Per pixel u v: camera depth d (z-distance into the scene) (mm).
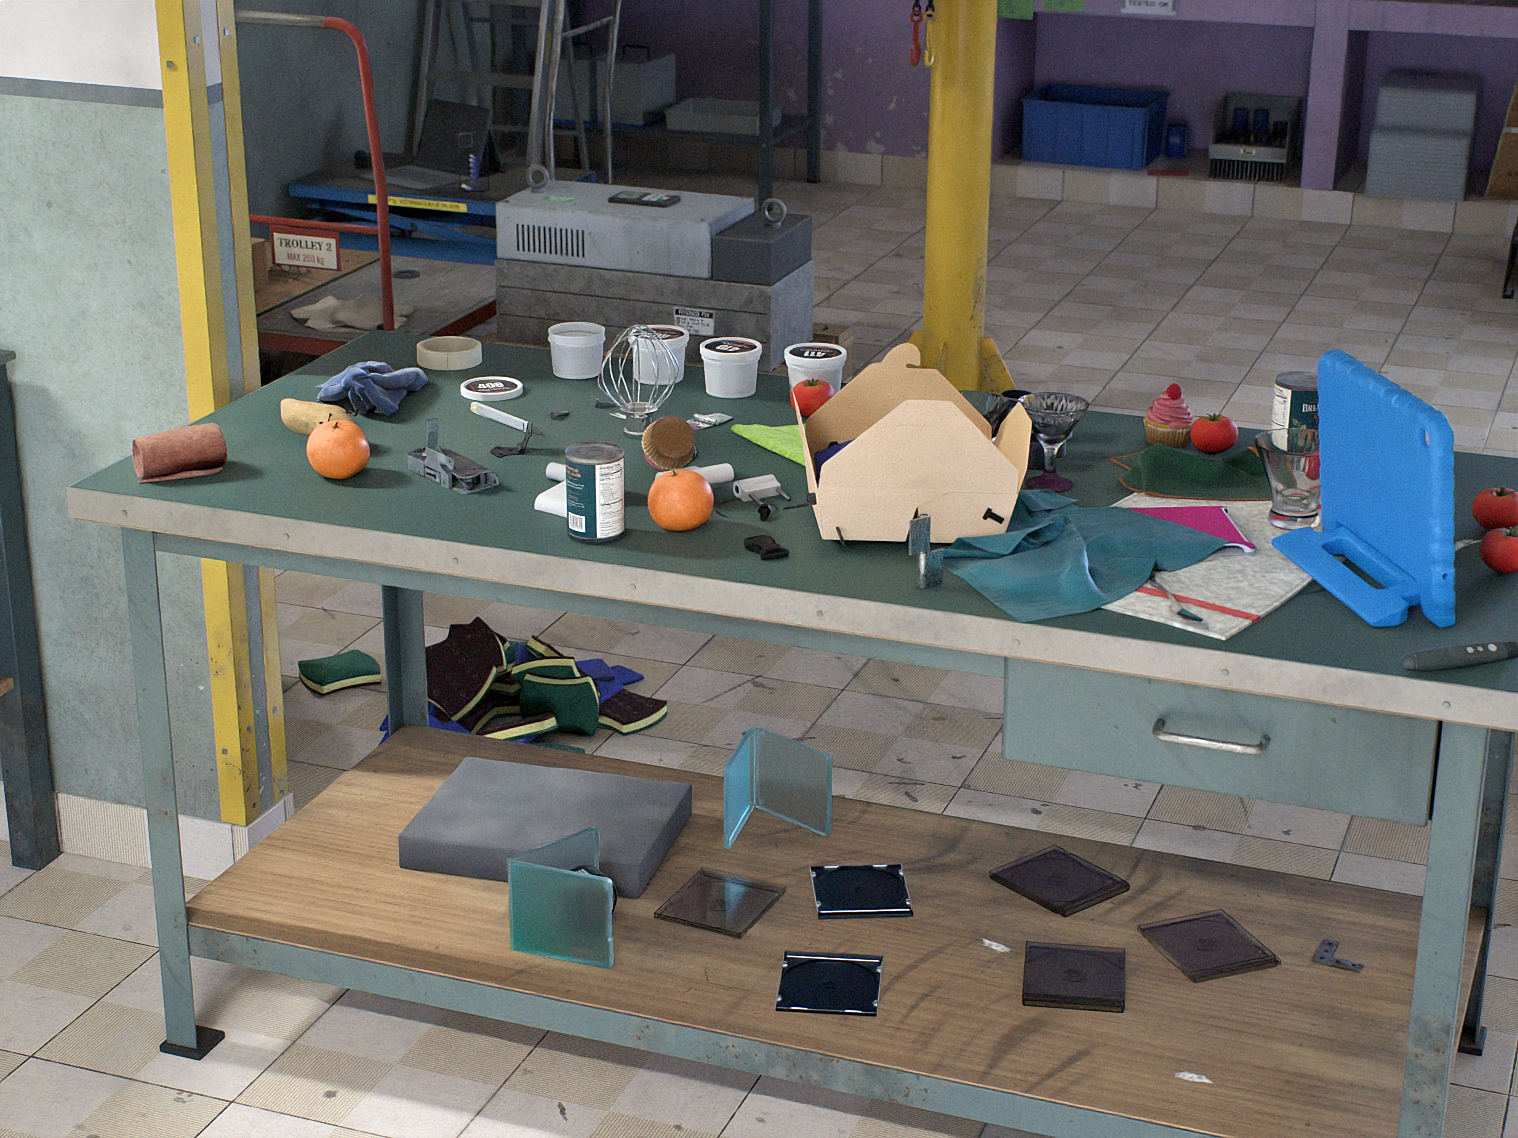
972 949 3217
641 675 4499
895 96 8211
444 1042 3372
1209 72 8324
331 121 7237
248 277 3542
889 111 8235
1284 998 3110
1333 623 2650
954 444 2788
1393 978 3157
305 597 4869
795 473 3097
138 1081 3282
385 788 3644
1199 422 3159
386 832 3514
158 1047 3359
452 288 6318
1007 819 3996
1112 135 8068
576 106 7834
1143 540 2830
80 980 3521
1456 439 5823
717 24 8345
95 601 3697
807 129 8297
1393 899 3349
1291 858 3878
